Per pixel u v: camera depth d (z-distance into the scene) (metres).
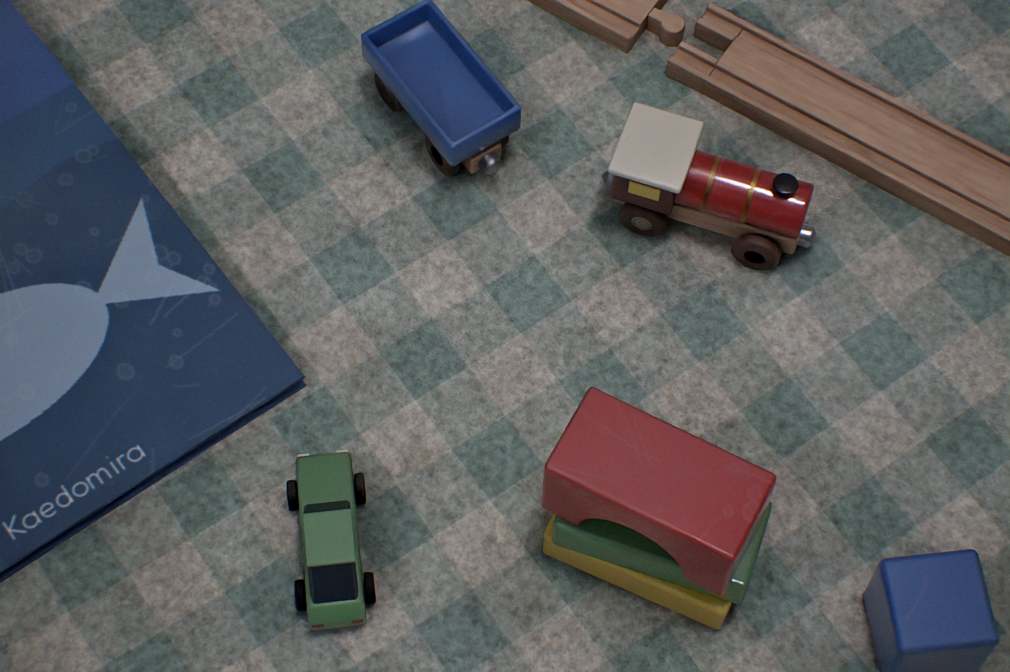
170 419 0.827
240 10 0.940
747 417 0.844
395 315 0.864
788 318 0.867
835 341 0.862
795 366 0.856
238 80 0.921
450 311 0.866
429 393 0.846
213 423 0.827
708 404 0.847
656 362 0.856
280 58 0.928
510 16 0.942
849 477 0.832
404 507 0.821
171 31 0.934
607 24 0.926
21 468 0.815
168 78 0.921
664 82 0.926
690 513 0.736
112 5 0.940
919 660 0.764
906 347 0.862
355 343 0.857
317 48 0.931
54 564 0.806
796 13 0.946
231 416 0.828
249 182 0.895
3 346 0.842
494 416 0.842
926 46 0.938
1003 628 0.801
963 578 0.768
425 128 0.876
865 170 0.896
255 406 0.831
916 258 0.883
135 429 0.825
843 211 0.894
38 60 0.913
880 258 0.883
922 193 0.886
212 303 0.854
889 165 0.896
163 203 0.877
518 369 0.853
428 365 0.853
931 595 0.765
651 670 0.790
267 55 0.928
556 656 0.792
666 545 0.747
